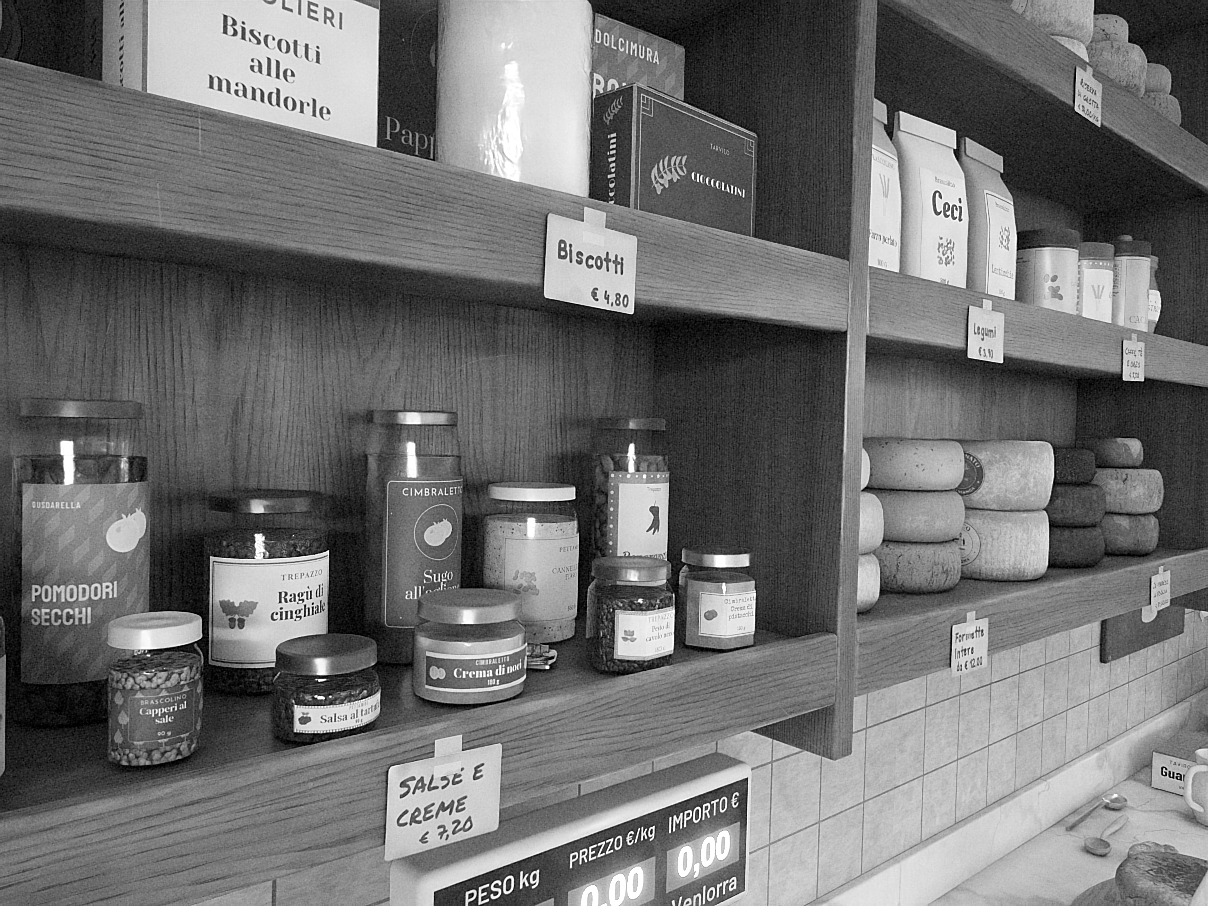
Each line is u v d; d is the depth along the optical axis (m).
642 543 0.825
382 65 0.645
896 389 1.259
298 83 0.497
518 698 0.610
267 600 0.596
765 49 0.838
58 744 0.505
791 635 0.814
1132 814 1.695
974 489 1.144
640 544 0.825
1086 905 1.304
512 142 0.594
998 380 1.456
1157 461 1.558
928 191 0.932
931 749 1.367
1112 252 1.211
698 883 0.744
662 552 0.841
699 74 0.901
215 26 0.466
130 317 0.621
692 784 0.740
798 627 0.808
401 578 0.673
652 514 0.829
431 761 0.514
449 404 0.789
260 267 0.642
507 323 0.826
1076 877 1.447
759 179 0.843
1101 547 1.279
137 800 0.415
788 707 0.733
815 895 1.184
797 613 0.809
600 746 0.600
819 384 0.792
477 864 0.602
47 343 0.589
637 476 0.822
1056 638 1.649
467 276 0.523
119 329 0.617
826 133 0.787
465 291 0.735
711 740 0.673
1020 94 1.075
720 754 0.805
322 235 0.462
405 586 0.673
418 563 0.675
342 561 0.729
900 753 1.309
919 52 0.964
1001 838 1.502
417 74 0.665
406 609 0.674
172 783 0.427
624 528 0.823
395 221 0.489
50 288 0.589
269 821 0.455
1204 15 1.477
